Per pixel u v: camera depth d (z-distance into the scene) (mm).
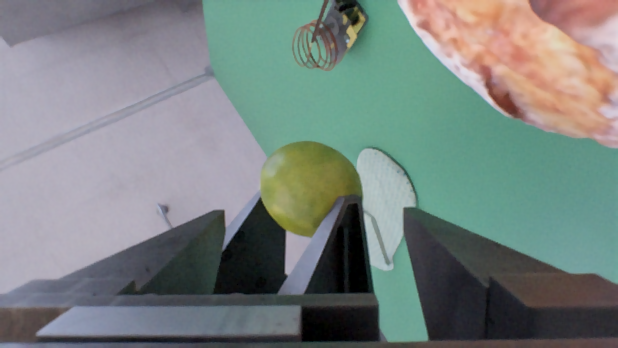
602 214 206
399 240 446
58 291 70
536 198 240
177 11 1794
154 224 1423
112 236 1374
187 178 1516
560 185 220
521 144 229
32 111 1467
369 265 161
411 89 291
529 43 97
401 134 335
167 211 1446
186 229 121
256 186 1573
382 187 406
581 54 89
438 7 111
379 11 276
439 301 105
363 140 403
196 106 1639
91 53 1613
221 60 742
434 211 354
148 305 57
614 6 70
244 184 1563
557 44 91
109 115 770
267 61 527
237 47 611
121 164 1475
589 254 227
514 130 228
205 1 631
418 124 306
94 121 756
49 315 57
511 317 66
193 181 1518
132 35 1691
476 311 80
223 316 53
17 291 70
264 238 225
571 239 233
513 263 87
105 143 1489
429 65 261
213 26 667
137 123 1549
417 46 261
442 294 103
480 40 108
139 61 1652
